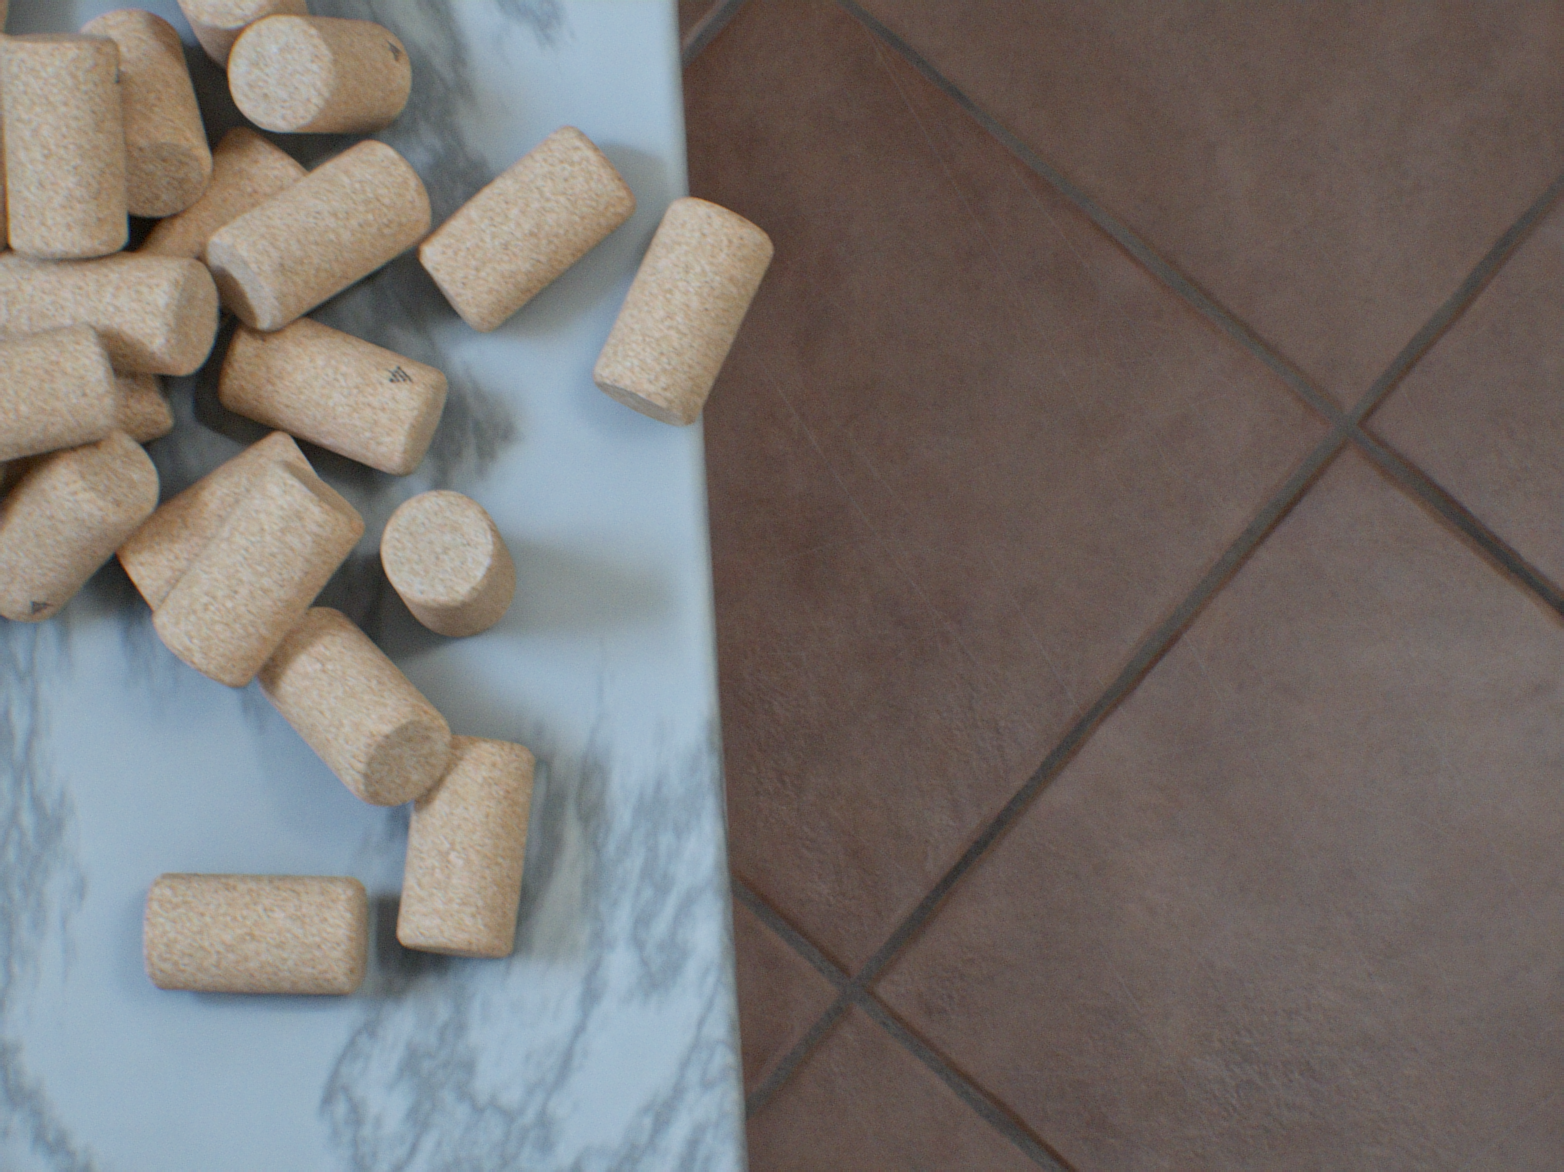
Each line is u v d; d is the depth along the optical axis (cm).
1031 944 184.6
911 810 185.6
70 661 98.3
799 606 187.1
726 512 187.8
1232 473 187.5
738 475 188.1
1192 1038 183.8
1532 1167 182.6
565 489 98.5
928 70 190.6
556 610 98.1
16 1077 96.9
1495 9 190.3
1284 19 190.5
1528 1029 183.5
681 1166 96.1
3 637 98.4
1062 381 188.3
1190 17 190.6
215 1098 96.7
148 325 94.4
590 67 100.0
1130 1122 183.4
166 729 98.0
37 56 93.4
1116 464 187.7
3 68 94.1
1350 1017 183.8
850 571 187.3
